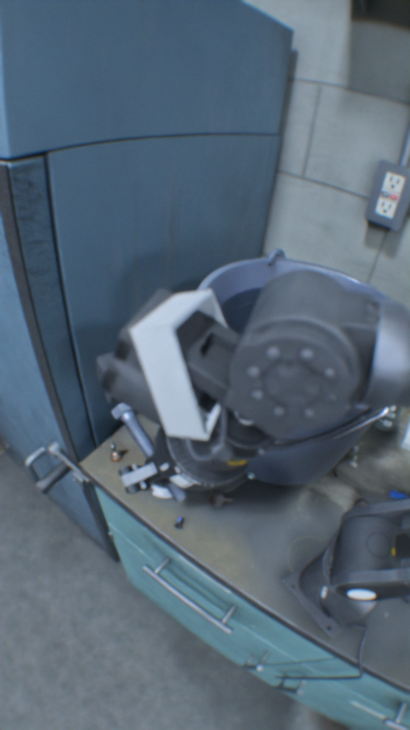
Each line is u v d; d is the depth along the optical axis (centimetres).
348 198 61.4
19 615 98.1
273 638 46.8
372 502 47.9
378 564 26.7
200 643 99.5
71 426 53.0
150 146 37.8
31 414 64.0
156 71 31.5
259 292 53.7
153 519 44.2
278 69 47.7
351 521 31.5
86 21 21.9
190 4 28.0
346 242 66.9
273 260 51.5
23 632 94.0
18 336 45.3
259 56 42.3
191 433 19.7
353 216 62.9
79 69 24.9
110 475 48.4
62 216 33.6
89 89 27.1
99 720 76.7
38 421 63.1
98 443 61.6
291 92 54.9
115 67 27.5
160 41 29.1
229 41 36.2
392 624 34.5
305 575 37.3
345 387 14.2
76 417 53.0
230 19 33.6
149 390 20.1
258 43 40.3
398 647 32.2
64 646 93.2
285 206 70.7
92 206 36.1
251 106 48.3
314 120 56.0
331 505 47.4
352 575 26.7
